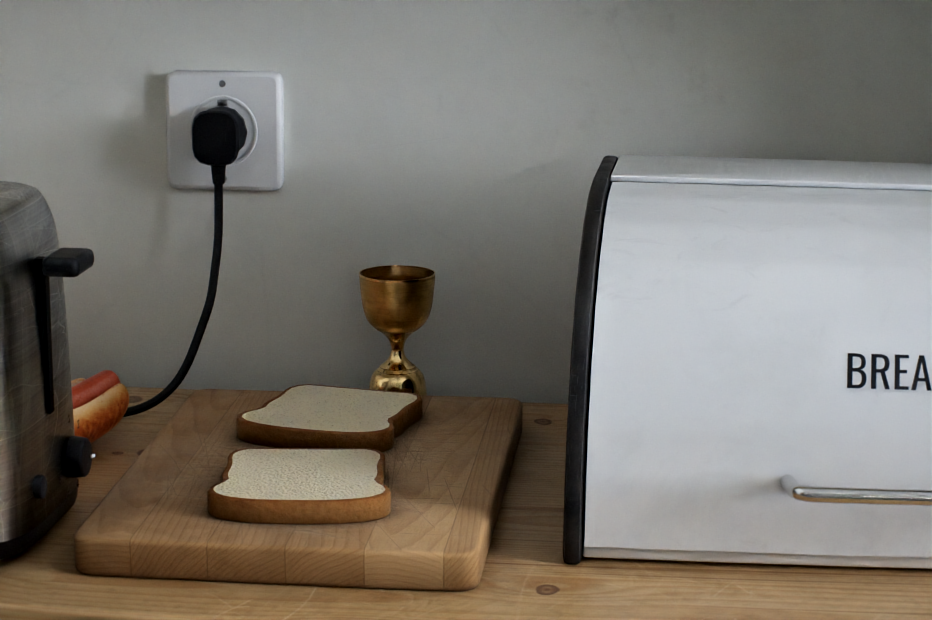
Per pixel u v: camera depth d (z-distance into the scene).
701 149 1.536
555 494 1.356
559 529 1.290
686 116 1.533
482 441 1.388
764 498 1.214
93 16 1.571
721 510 1.218
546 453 1.441
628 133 1.540
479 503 1.265
